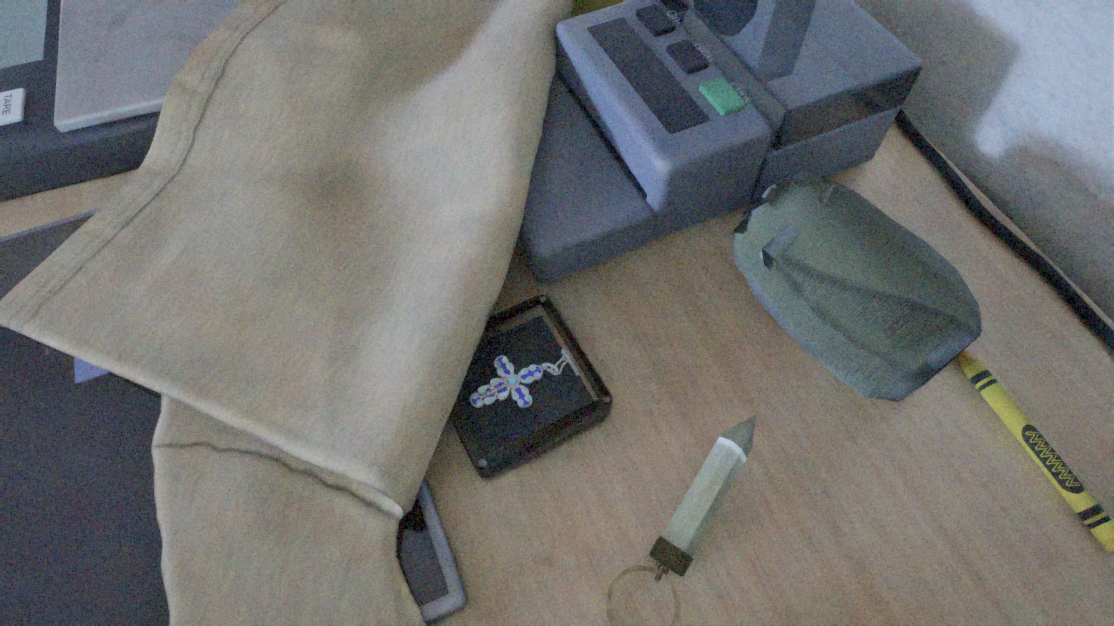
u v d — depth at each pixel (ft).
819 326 0.861
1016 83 1.085
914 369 0.799
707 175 0.965
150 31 1.189
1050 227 1.114
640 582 0.801
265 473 0.821
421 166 1.078
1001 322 0.991
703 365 0.956
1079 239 1.074
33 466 0.853
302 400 0.858
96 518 0.817
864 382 0.838
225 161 1.099
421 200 1.047
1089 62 0.971
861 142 1.082
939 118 1.248
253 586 0.759
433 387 0.809
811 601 0.788
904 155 1.174
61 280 0.988
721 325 0.991
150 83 1.114
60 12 1.258
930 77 1.236
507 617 0.781
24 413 0.892
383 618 0.740
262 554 0.777
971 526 0.833
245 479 0.817
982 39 1.115
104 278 0.990
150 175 1.095
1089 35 0.959
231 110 1.099
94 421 0.885
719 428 0.904
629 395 0.931
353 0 1.184
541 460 0.882
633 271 1.044
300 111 1.109
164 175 1.096
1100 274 1.062
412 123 1.126
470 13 1.261
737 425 0.847
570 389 0.909
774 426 0.906
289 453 0.828
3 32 1.225
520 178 0.958
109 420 0.886
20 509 0.823
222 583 0.761
